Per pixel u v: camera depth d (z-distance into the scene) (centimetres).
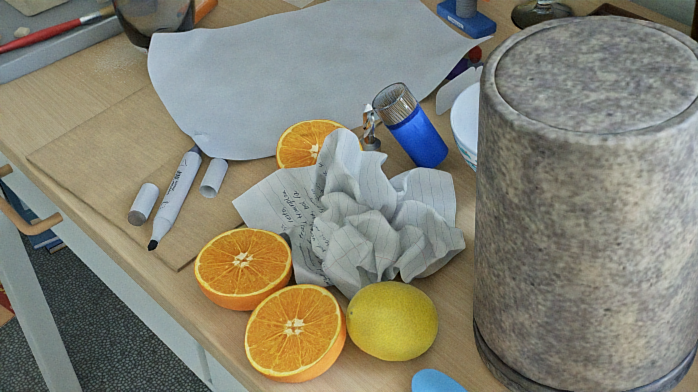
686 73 51.5
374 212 69.8
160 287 72.1
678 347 58.7
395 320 61.7
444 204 75.8
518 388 61.8
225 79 90.7
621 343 56.3
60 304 167.8
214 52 94.2
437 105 84.7
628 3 97.8
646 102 49.9
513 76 53.3
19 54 96.1
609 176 49.0
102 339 161.5
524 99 51.5
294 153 77.4
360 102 87.0
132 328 162.9
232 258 69.6
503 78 53.3
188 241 75.0
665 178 49.6
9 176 97.9
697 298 58.0
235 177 80.3
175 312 71.3
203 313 70.0
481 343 64.0
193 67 92.5
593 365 57.5
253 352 64.1
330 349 62.1
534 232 53.1
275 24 97.4
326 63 91.8
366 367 65.6
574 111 50.1
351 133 73.9
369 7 99.7
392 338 61.9
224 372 74.7
